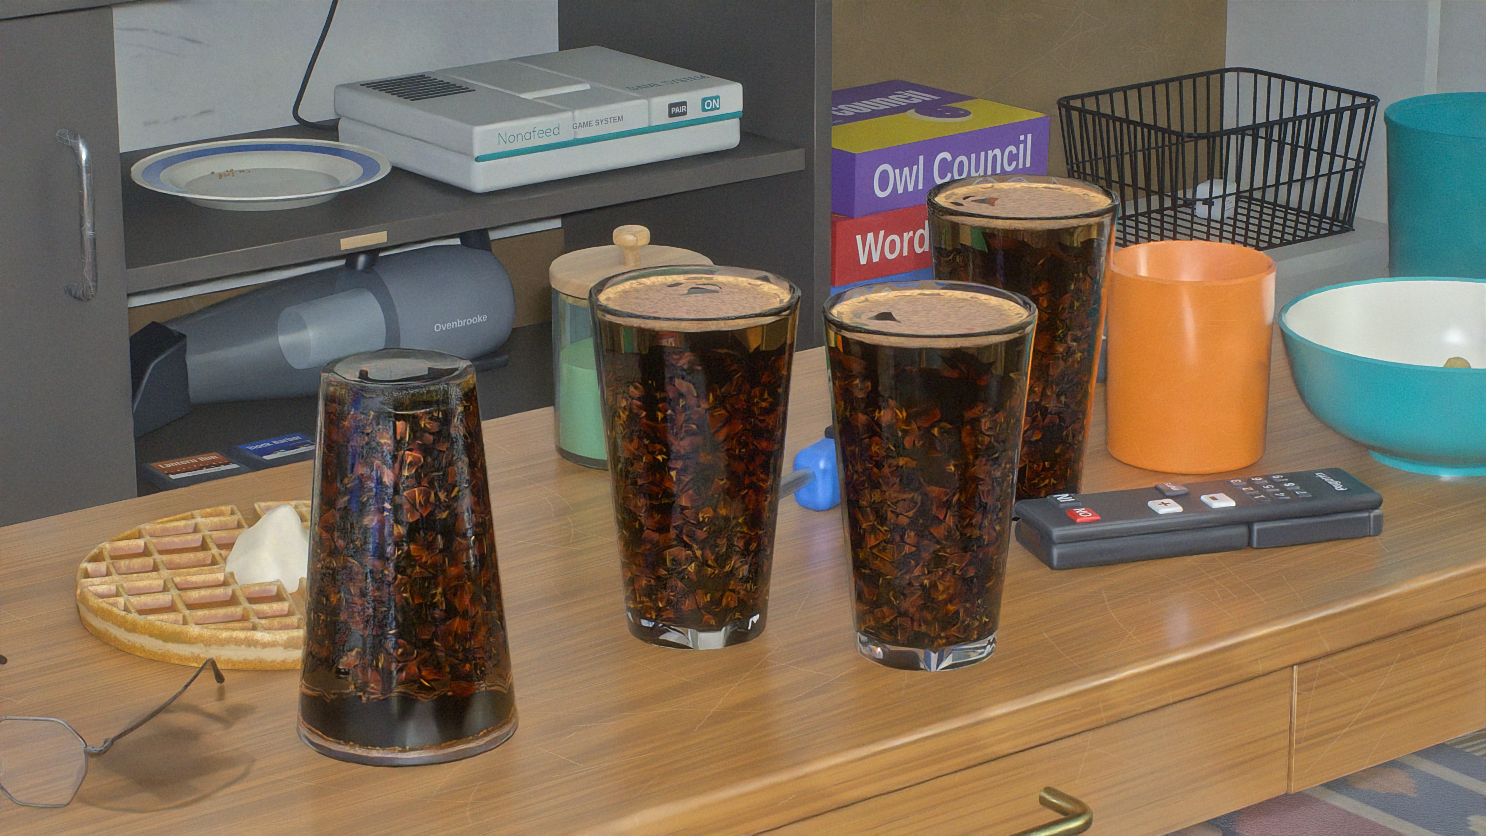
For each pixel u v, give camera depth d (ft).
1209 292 5.890
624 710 5.020
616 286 5.251
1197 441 5.965
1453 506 5.833
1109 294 6.002
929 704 5.039
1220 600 5.427
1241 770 5.533
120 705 5.042
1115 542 5.559
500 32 10.860
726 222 10.390
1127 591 5.464
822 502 5.790
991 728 5.028
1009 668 5.167
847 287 10.696
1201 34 12.459
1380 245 11.949
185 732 4.949
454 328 10.361
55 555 5.626
